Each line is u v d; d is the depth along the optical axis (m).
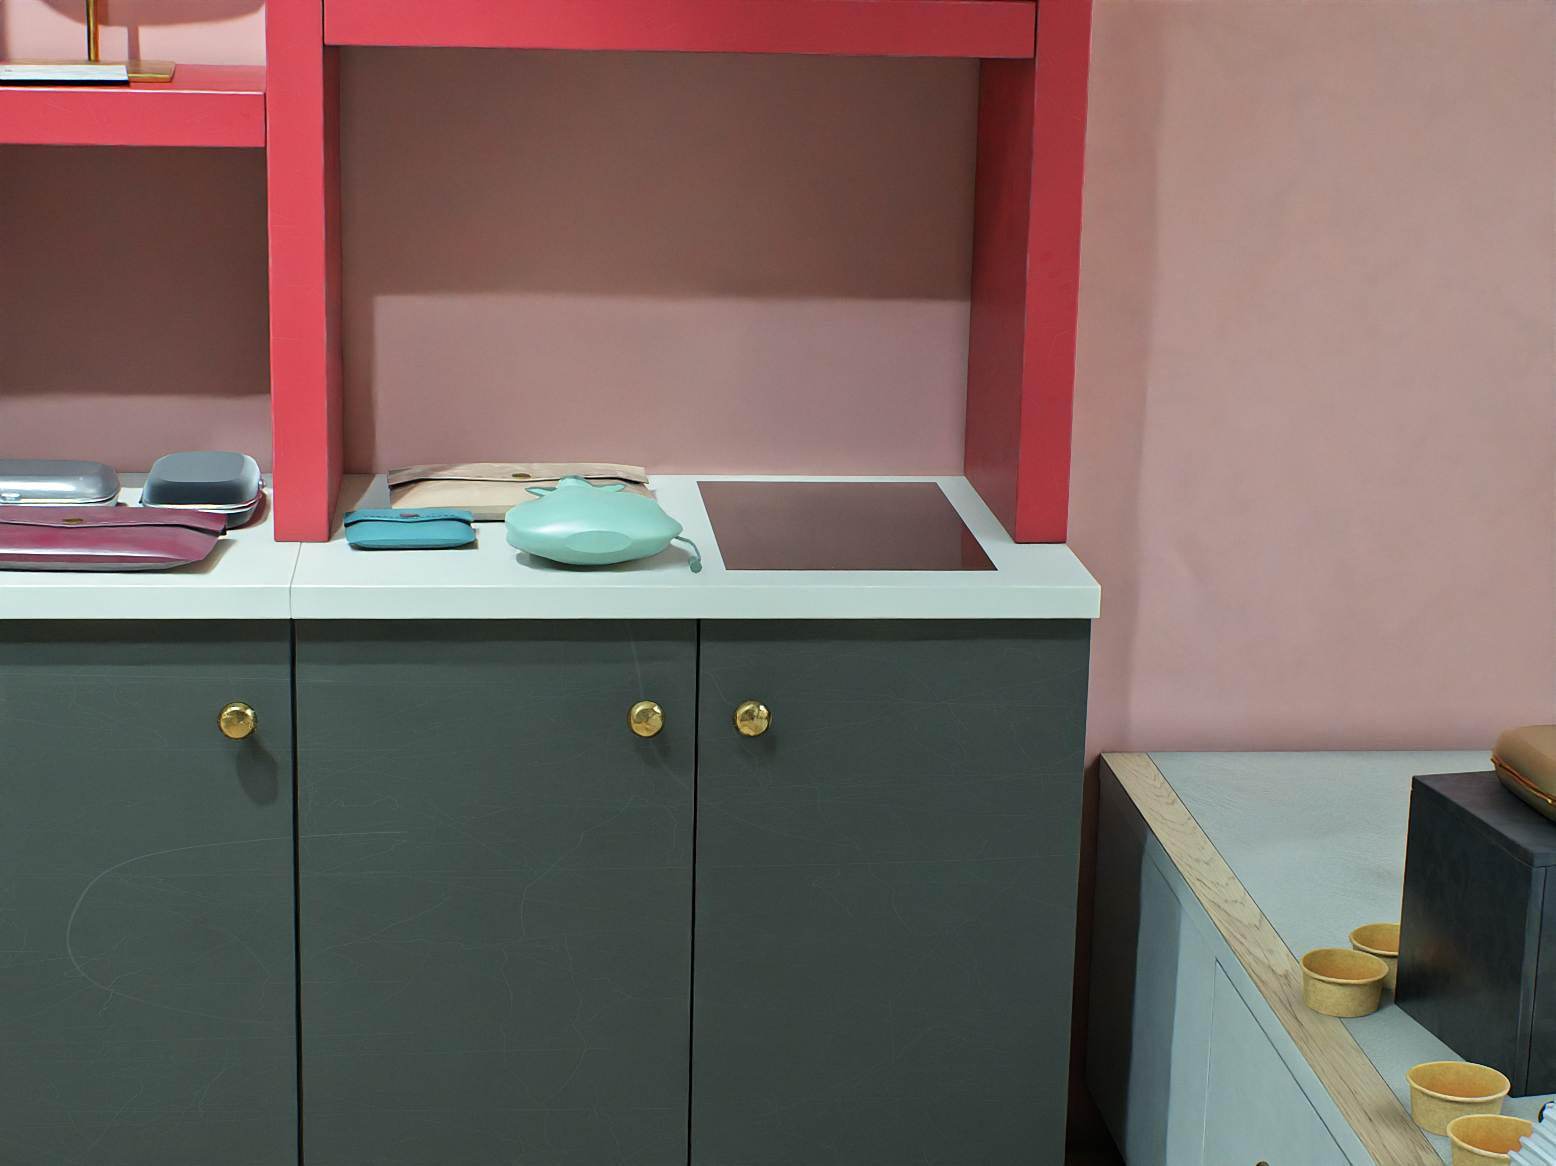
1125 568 3.153
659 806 2.685
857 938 2.734
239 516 2.773
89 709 2.613
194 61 2.924
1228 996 2.656
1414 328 3.121
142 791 2.635
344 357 3.007
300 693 2.628
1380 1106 2.309
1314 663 3.199
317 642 2.618
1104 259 3.071
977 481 3.010
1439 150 3.078
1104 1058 3.183
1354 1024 2.470
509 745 2.658
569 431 3.048
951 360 3.069
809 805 2.699
